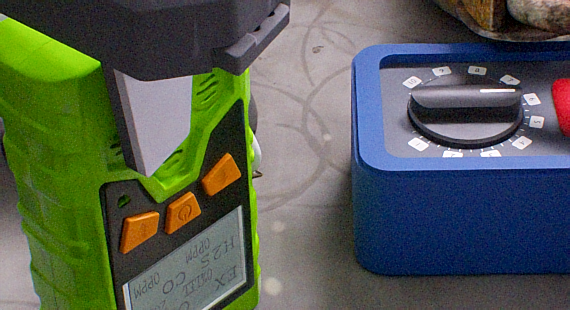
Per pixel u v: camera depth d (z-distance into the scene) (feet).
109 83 1.123
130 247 1.296
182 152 1.308
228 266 1.447
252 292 1.498
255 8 1.016
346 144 1.739
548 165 1.456
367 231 1.519
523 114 1.551
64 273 1.314
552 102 1.561
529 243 1.516
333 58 1.883
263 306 1.525
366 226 1.516
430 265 1.539
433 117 1.532
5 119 1.233
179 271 1.386
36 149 1.221
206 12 0.980
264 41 1.031
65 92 1.157
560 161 1.461
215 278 1.439
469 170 1.455
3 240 1.619
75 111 1.171
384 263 1.538
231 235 1.425
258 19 1.029
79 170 1.216
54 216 1.266
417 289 1.539
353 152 1.549
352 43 1.910
